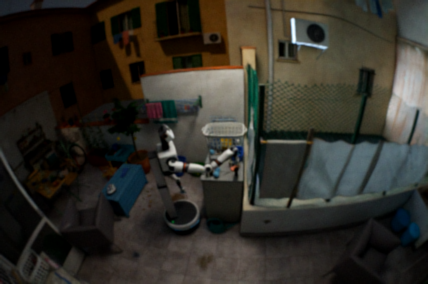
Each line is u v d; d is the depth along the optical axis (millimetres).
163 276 1672
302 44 2858
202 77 2694
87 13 6146
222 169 2096
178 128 3282
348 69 2848
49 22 3895
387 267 914
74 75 6806
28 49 3367
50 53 4773
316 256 1650
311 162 1406
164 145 1721
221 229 2227
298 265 1615
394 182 1335
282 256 1794
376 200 1520
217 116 3002
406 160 1116
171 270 1760
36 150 3167
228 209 2222
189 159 3647
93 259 1735
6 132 2078
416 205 1133
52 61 5063
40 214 1183
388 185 1359
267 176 1484
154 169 1780
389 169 1264
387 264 958
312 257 1657
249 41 3066
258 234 2120
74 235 1482
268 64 3211
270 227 2010
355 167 1404
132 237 2197
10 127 2216
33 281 536
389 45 2028
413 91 1755
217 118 3017
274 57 3155
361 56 2556
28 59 3697
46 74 4916
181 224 2165
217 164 1648
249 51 2516
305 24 2329
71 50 6063
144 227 2378
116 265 1731
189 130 3269
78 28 6002
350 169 1436
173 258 1925
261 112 1316
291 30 2629
